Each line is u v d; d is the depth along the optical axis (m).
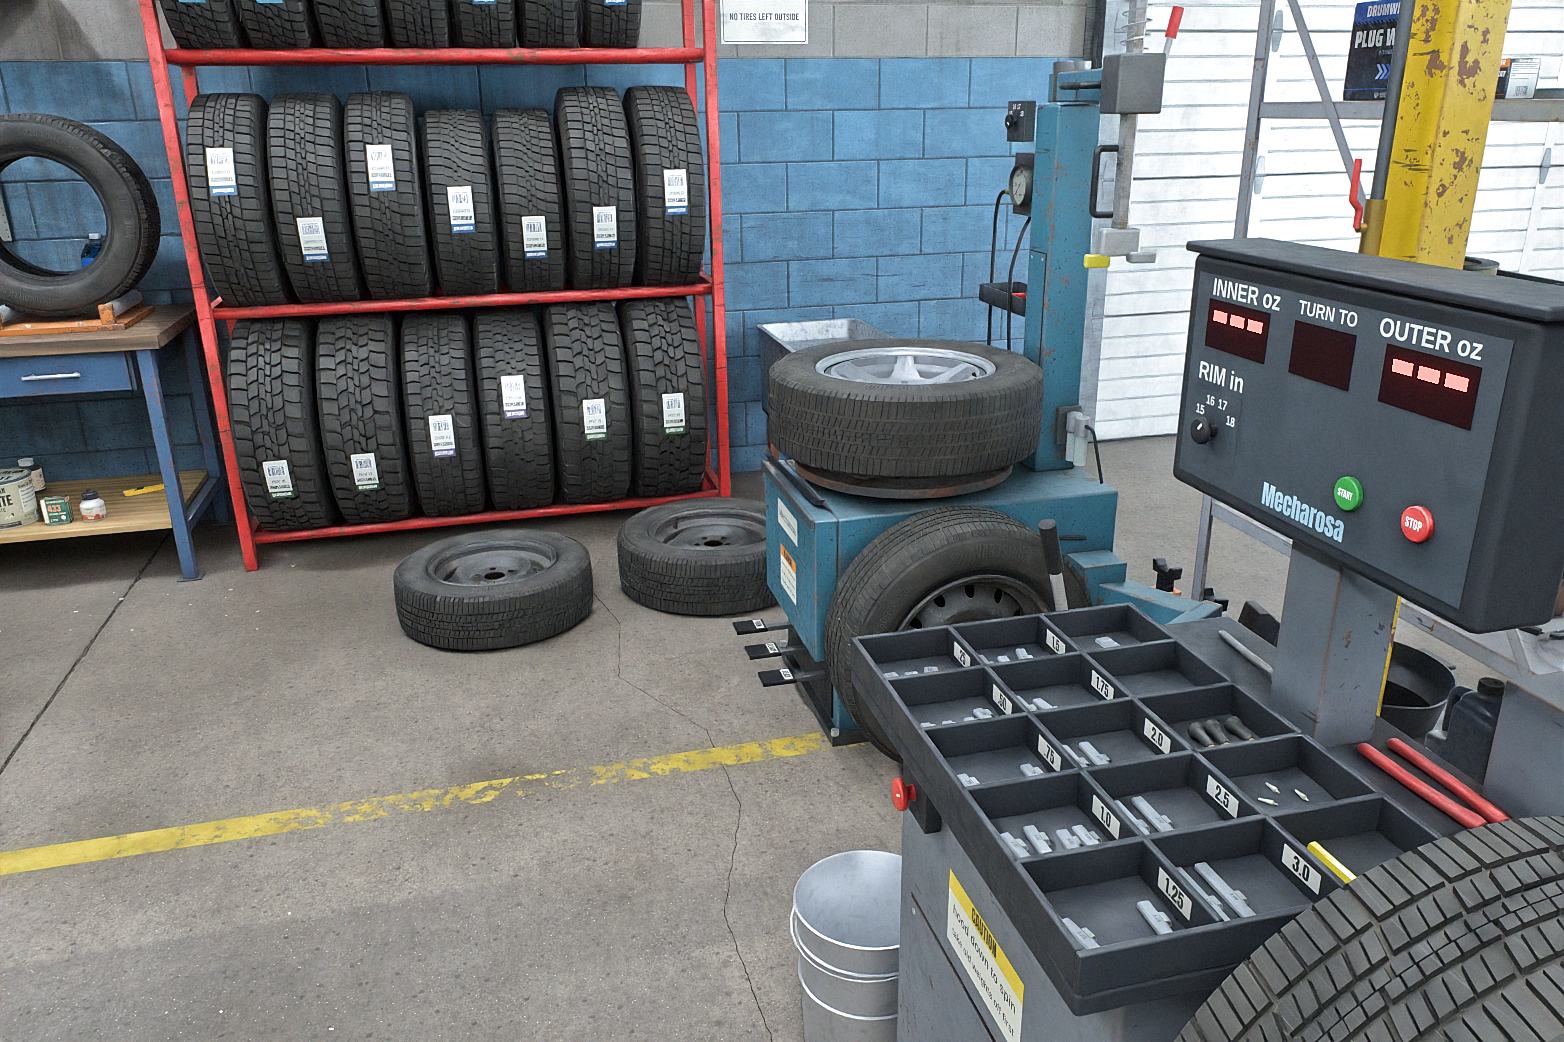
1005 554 2.643
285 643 3.584
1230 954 0.956
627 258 4.051
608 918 2.350
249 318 3.937
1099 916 1.018
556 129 4.234
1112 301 5.326
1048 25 4.885
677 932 2.307
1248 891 1.048
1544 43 5.456
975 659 1.407
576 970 2.209
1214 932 0.943
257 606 3.855
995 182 5.053
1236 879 1.064
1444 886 0.820
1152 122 5.087
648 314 4.231
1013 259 3.100
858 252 5.000
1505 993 0.732
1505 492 0.959
